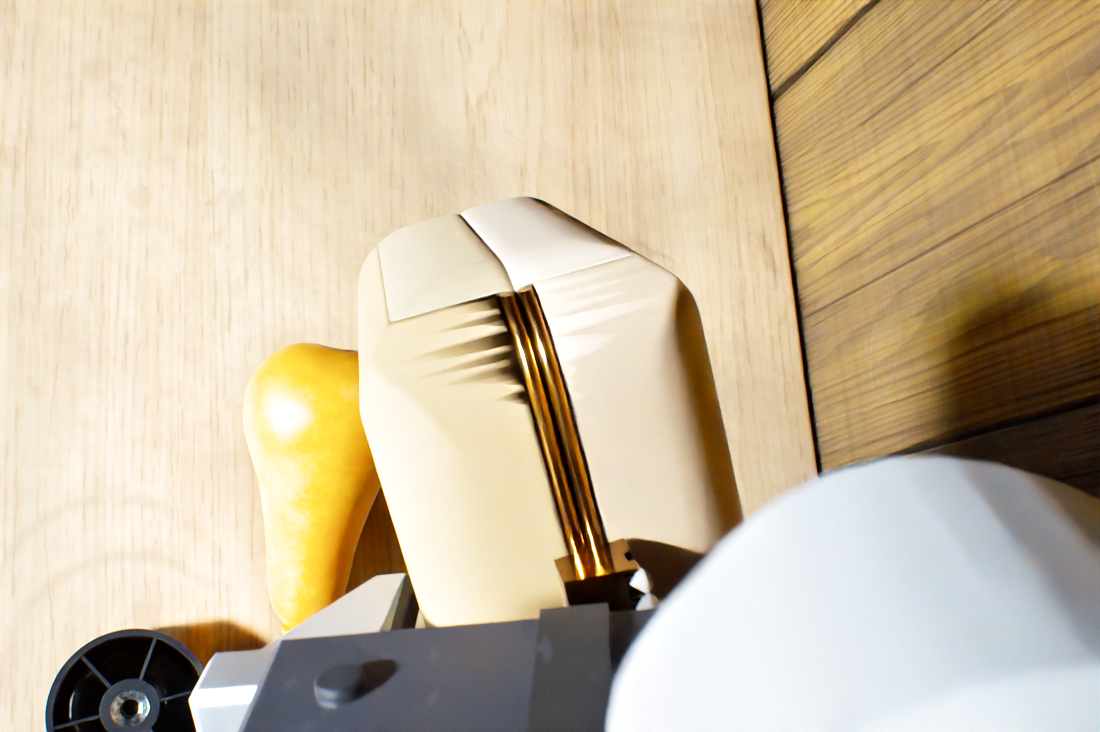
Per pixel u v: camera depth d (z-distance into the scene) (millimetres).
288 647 142
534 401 164
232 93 523
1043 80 413
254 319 502
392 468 169
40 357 474
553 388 164
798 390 569
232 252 506
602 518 171
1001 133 435
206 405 488
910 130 492
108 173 499
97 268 489
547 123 564
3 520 456
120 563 465
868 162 523
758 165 593
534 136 561
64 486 465
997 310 439
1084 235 395
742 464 551
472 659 135
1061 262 406
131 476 473
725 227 579
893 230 505
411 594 190
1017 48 426
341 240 522
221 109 520
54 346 477
